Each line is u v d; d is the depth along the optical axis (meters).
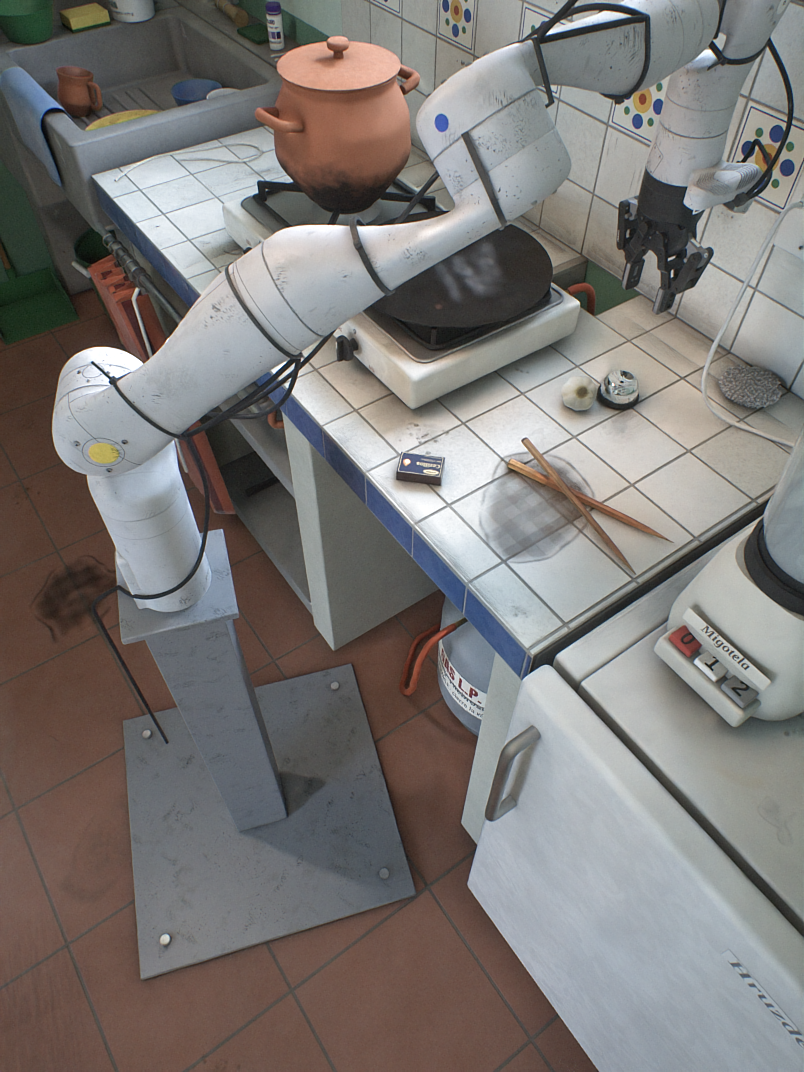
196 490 2.111
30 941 1.412
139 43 1.888
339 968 1.387
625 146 1.151
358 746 1.635
